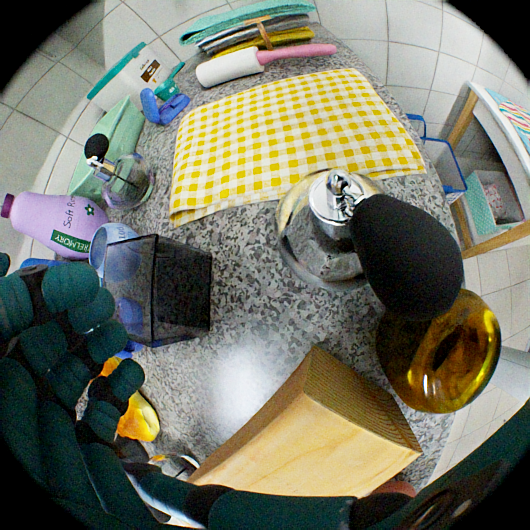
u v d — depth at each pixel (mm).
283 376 168
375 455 62
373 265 63
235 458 81
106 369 195
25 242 174
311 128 186
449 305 51
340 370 132
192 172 213
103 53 185
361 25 217
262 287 184
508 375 237
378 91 172
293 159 186
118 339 64
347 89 179
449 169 591
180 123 247
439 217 142
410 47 233
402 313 60
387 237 57
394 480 107
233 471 80
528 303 523
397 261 55
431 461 98
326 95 187
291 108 198
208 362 191
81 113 244
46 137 173
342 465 66
